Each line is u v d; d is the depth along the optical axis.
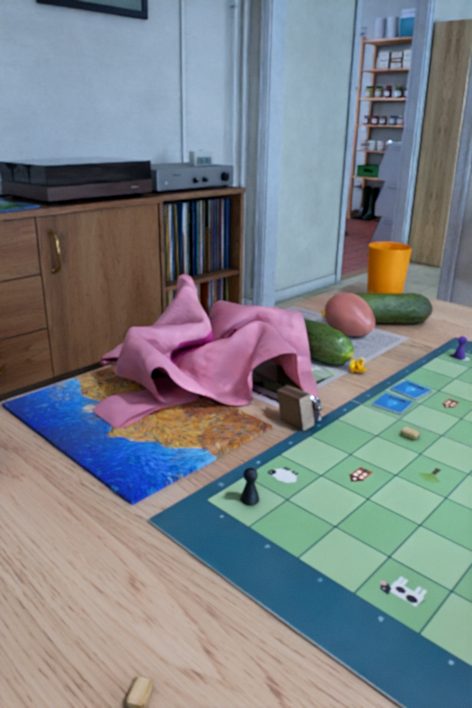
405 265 0.911
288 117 3.066
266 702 0.283
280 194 3.200
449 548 0.390
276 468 0.480
